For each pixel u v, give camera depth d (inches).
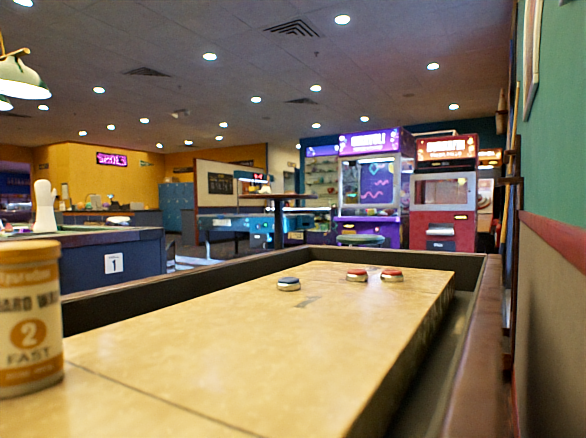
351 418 13.18
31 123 315.31
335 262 48.58
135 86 225.83
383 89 237.71
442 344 27.86
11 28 151.79
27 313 14.79
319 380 16.06
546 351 26.33
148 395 14.86
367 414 14.41
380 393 15.95
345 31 157.30
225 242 371.80
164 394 14.98
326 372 16.82
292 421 13.03
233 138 402.23
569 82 19.95
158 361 18.21
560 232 20.29
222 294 31.74
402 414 18.59
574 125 18.27
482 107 282.89
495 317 19.66
